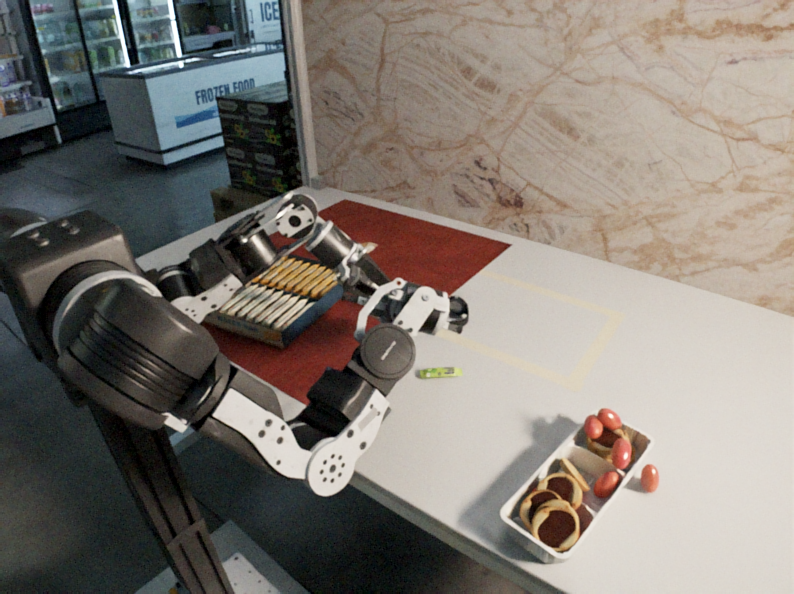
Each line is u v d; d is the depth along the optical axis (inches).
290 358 39.01
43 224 19.78
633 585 23.46
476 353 39.01
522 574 24.88
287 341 40.10
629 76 41.57
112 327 15.31
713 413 32.73
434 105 54.29
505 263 50.53
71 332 16.89
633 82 41.60
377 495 30.78
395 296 24.72
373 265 33.94
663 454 30.15
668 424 32.17
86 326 15.84
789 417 31.92
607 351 38.68
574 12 41.80
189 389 18.55
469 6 47.03
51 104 217.87
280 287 45.70
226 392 17.98
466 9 47.34
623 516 26.76
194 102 181.05
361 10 54.15
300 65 61.44
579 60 43.45
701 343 39.03
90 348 15.23
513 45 46.33
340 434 21.45
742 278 43.04
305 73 62.45
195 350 16.24
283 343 39.69
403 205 63.12
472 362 38.15
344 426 21.77
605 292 45.65
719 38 36.17
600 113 44.47
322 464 20.83
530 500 26.11
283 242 55.63
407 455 31.01
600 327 41.27
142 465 24.61
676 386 35.11
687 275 46.04
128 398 15.20
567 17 42.34
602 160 46.27
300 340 40.87
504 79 48.39
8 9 196.86
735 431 31.28
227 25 293.59
